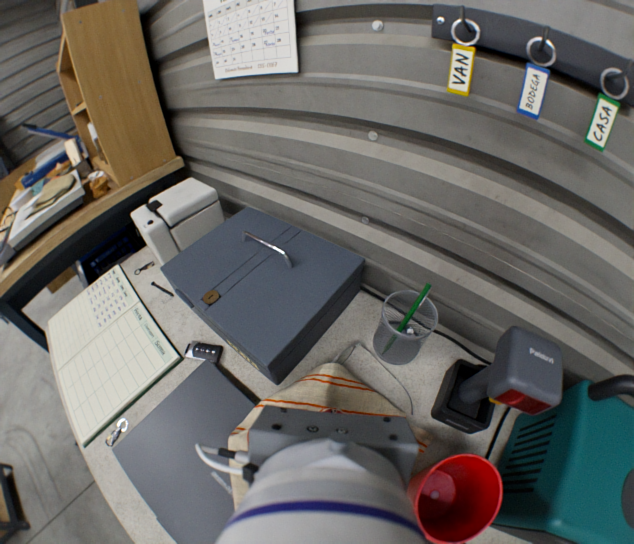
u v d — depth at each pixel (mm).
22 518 396
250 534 61
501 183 249
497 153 219
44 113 1216
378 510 71
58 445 763
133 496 238
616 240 167
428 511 224
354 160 353
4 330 1236
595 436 126
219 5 268
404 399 346
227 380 356
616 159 122
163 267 440
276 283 400
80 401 324
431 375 367
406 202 339
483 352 420
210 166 667
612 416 131
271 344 328
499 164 235
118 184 567
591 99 112
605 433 123
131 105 478
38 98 1096
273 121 421
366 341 420
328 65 273
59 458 715
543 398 147
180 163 669
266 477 102
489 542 172
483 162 250
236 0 249
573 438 141
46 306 1423
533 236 240
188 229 537
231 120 487
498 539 171
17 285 413
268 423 166
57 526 454
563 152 165
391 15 194
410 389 356
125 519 208
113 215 652
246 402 333
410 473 140
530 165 199
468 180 270
